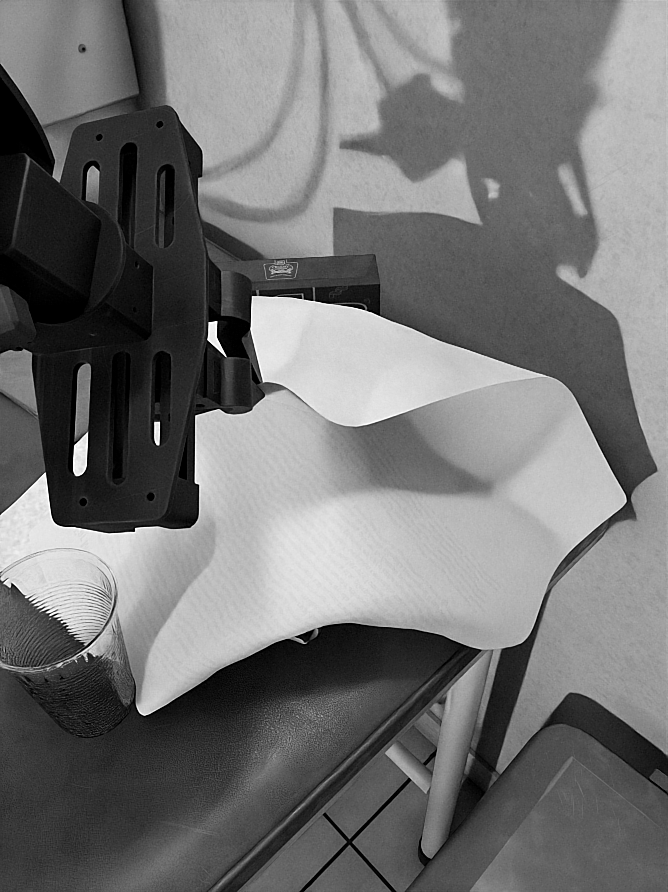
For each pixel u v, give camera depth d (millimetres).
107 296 226
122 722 435
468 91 513
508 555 473
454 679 502
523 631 457
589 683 764
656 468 559
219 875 388
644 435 552
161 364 273
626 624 675
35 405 612
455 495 462
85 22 731
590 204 488
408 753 912
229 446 453
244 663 459
